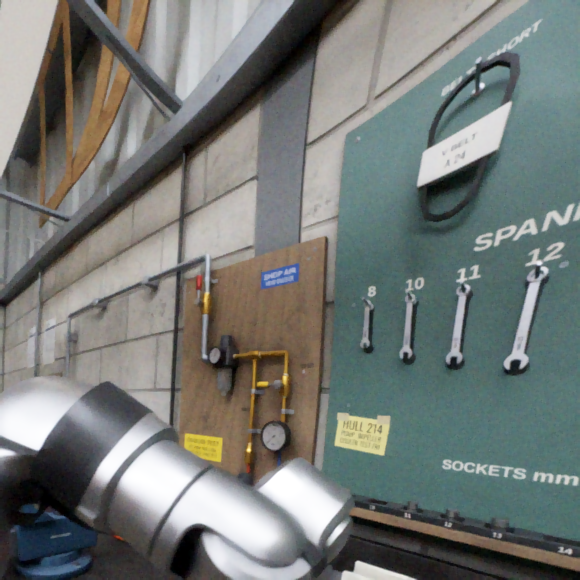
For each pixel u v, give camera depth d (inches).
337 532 6.51
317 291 30.98
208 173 40.71
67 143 71.45
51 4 31.65
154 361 52.14
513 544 18.88
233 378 39.91
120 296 58.48
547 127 19.46
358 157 26.72
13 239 121.11
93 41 74.71
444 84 22.63
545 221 19.47
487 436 22.05
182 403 46.87
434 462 24.81
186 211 44.36
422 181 22.68
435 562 24.45
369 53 26.54
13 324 109.70
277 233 34.34
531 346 20.06
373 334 27.53
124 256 56.63
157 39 56.71
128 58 37.43
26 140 103.07
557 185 19.17
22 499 7.50
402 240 24.90
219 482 6.12
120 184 51.14
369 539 29.97
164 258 48.65
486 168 21.16
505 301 20.79
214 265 41.52
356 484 29.92
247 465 37.98
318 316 31.23
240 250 38.41
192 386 45.16
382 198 25.65
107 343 62.31
